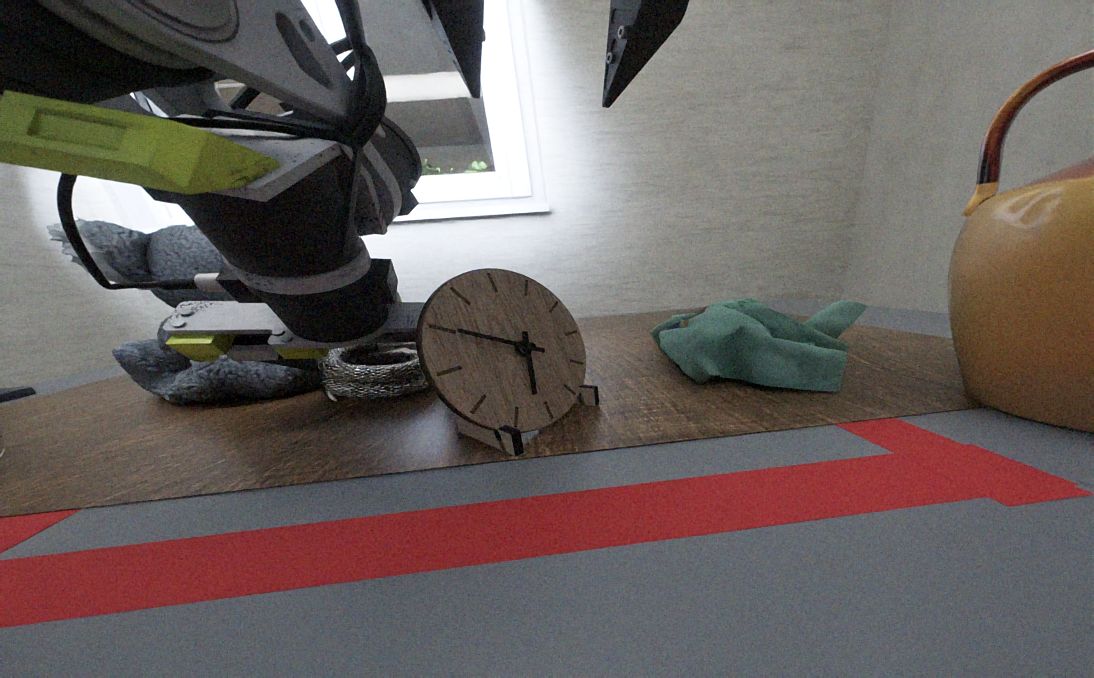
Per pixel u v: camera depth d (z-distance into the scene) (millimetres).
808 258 911
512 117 806
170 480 183
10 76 97
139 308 817
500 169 856
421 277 857
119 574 123
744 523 126
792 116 791
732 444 180
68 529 150
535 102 749
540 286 229
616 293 907
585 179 806
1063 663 78
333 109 134
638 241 864
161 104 148
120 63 92
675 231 862
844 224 886
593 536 125
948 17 645
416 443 204
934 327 395
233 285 173
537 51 715
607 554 117
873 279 860
